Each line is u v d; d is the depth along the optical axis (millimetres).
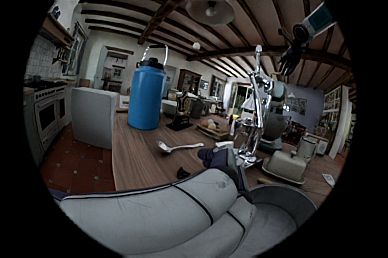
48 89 425
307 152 189
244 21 1531
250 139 280
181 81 4602
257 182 187
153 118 433
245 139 282
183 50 4160
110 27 2219
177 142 380
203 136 489
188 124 599
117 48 2919
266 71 3799
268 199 107
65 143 704
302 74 2289
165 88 8558
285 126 353
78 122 964
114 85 6030
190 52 4258
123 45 3036
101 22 1698
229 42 2634
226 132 508
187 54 4438
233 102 6456
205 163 100
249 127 271
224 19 617
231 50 2921
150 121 423
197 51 3987
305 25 108
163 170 215
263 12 1051
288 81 3444
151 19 1921
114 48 2847
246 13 1194
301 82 2926
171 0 1168
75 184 340
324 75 1248
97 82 2386
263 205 103
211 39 2753
